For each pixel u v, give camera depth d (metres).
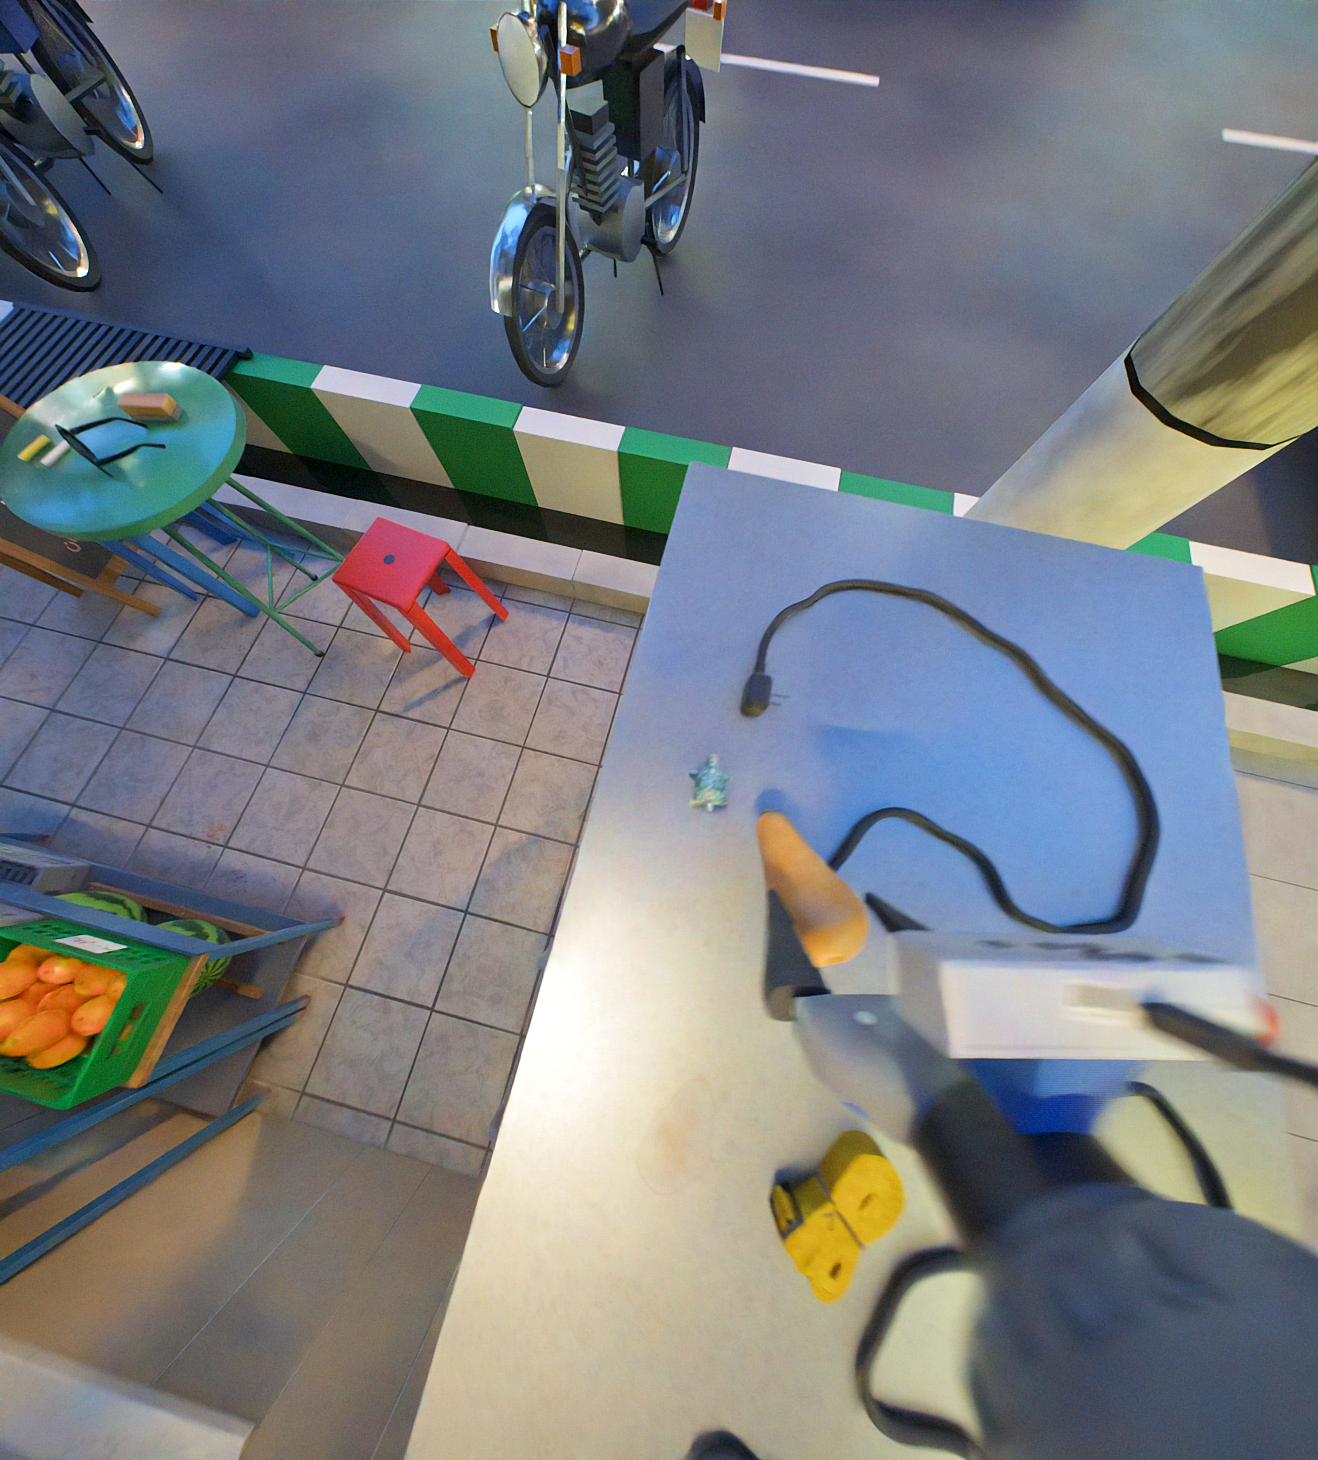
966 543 0.472
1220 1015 0.107
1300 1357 0.068
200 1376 0.678
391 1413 0.691
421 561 1.205
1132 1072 0.109
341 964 1.295
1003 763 0.401
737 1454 0.265
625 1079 0.326
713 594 0.448
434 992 1.279
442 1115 1.193
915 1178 0.311
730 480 0.492
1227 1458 0.063
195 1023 1.148
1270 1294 0.075
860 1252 0.299
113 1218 0.855
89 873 1.250
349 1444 0.648
